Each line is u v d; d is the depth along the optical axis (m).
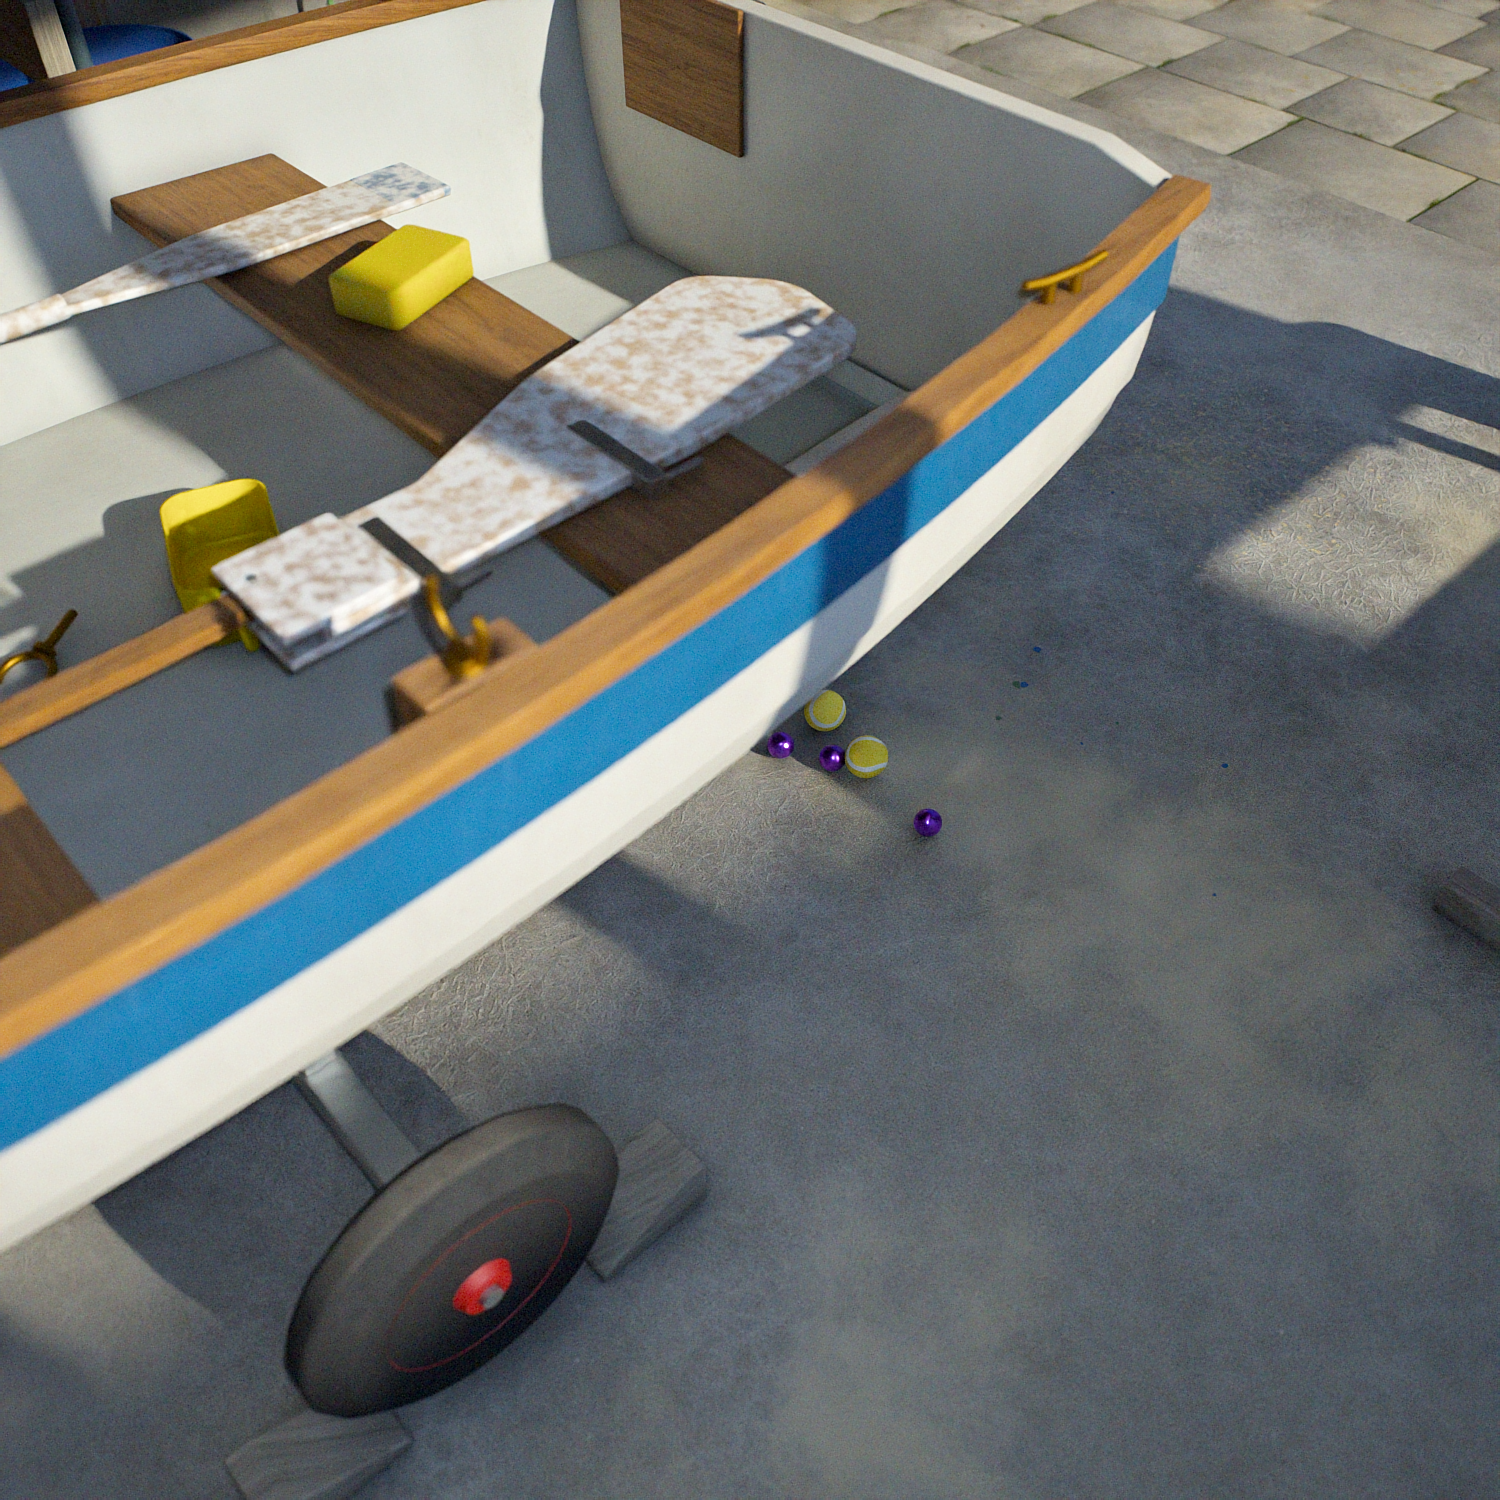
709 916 1.976
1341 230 3.460
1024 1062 1.807
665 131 2.074
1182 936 1.945
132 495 1.789
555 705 0.985
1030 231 1.661
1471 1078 1.783
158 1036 0.918
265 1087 1.139
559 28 2.092
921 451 1.197
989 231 1.708
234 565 1.262
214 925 0.861
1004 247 1.703
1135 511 2.638
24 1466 1.464
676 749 1.212
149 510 1.767
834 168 1.852
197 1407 1.508
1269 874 2.021
